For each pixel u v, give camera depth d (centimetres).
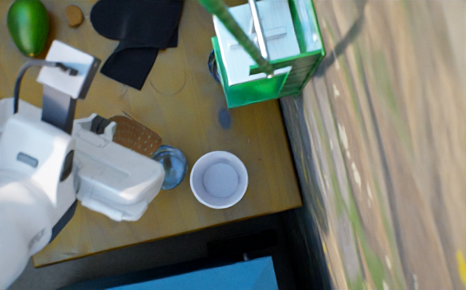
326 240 100.1
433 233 43.0
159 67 117.6
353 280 82.5
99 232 115.8
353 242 75.6
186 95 117.2
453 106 34.0
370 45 47.5
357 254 74.8
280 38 75.5
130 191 69.4
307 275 150.3
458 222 37.6
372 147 54.6
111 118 82.8
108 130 77.8
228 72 75.3
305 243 136.2
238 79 75.2
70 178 65.1
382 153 51.6
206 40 117.8
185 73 117.5
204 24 118.0
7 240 57.7
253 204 116.1
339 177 74.5
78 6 118.3
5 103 74.4
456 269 40.0
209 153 105.6
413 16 36.8
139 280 136.2
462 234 37.4
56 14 118.2
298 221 140.3
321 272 118.4
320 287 126.8
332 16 57.9
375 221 60.5
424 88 37.9
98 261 200.9
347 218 75.8
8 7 118.3
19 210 60.4
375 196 58.0
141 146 101.7
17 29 111.6
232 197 110.9
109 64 116.8
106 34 117.5
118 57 117.3
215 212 116.0
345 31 54.3
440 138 37.2
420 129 40.5
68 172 64.1
